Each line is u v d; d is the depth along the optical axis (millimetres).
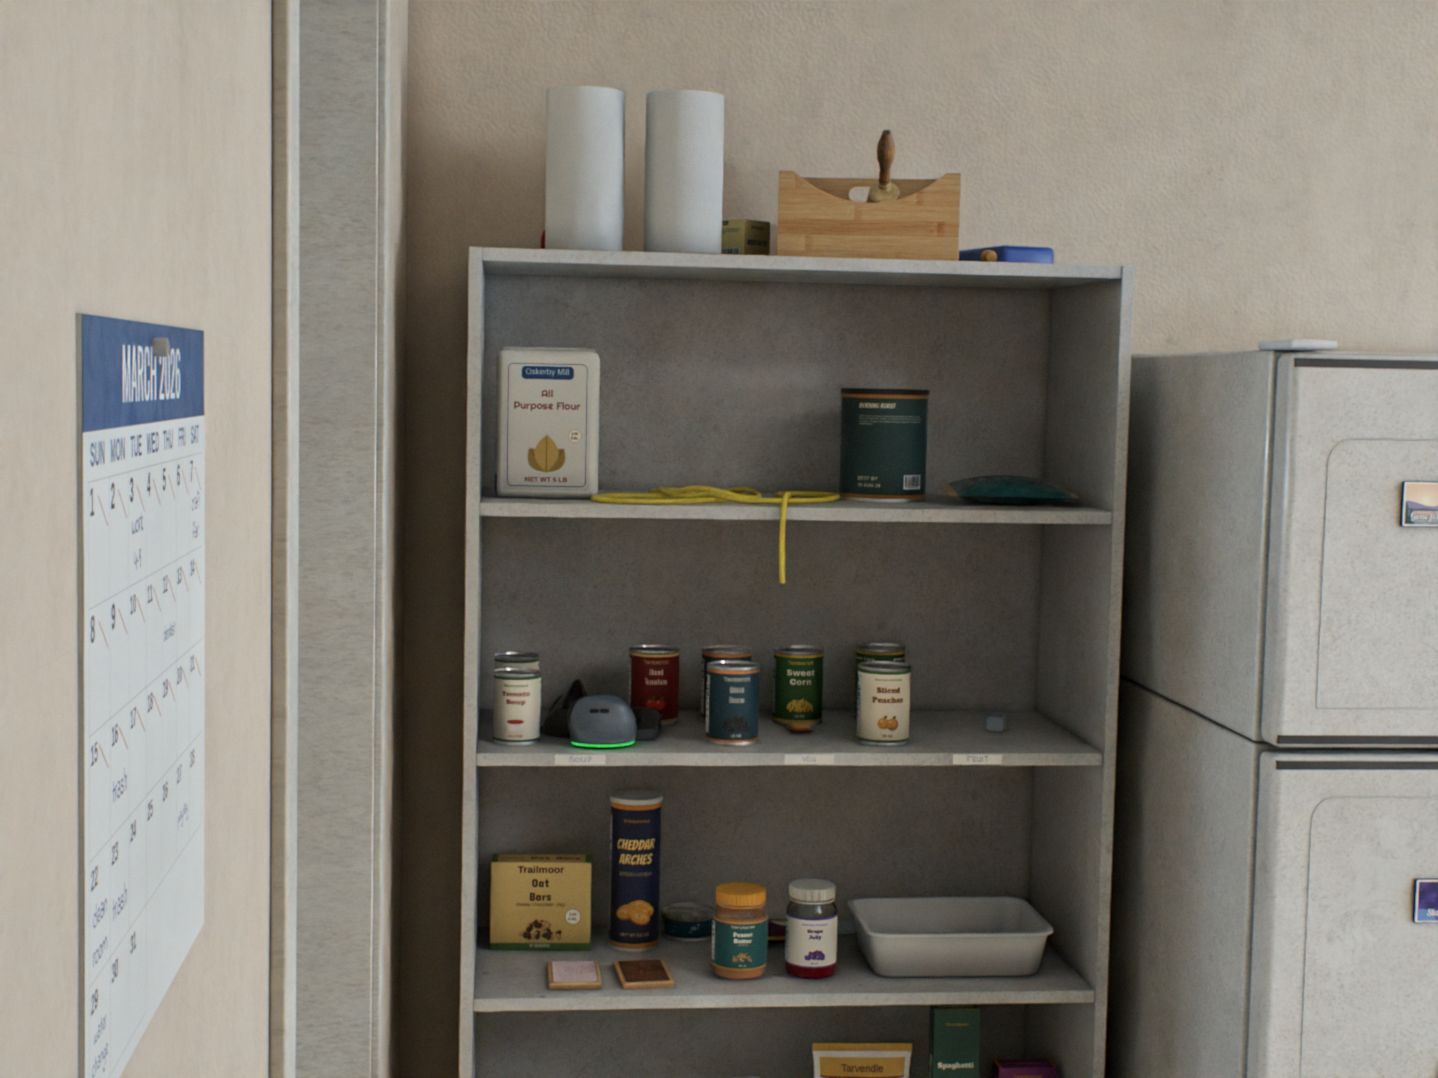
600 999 2702
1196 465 2588
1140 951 2791
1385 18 3089
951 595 3070
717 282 2987
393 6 2546
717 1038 3088
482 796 3013
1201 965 2550
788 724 2916
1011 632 3086
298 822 2287
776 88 2991
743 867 3069
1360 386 2292
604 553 3002
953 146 3029
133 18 786
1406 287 3131
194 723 947
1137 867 2808
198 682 957
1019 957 2826
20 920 618
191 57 930
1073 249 3064
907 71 3011
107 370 730
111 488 740
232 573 1088
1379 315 3130
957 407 3046
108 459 734
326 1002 2309
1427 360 2301
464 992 2676
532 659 2875
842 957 2910
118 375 751
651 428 2994
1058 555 2985
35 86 625
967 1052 2903
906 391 2815
